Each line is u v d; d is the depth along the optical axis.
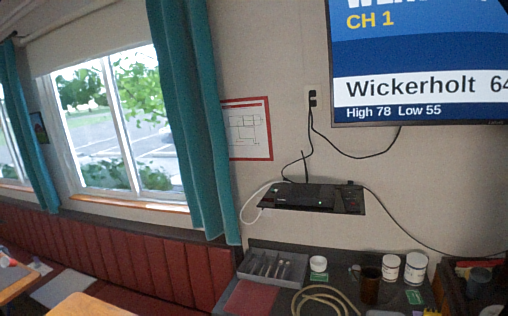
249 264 1.262
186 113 1.059
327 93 0.989
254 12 0.981
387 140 0.966
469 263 0.927
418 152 0.938
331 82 0.895
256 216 1.306
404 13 0.741
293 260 1.253
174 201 1.557
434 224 0.999
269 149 1.138
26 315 1.931
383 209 1.059
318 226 1.197
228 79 1.114
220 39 1.066
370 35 0.800
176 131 1.204
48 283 1.782
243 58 1.060
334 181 1.097
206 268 1.419
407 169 0.973
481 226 0.929
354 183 1.068
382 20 0.772
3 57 1.460
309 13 0.914
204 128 1.149
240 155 1.209
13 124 1.589
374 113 0.877
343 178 1.078
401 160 0.970
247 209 1.311
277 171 1.178
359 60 0.838
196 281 1.470
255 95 1.095
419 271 0.961
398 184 1.004
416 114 0.829
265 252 1.315
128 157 1.582
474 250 0.967
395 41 0.779
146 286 1.660
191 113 1.069
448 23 0.703
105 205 1.741
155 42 1.071
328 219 1.167
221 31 1.053
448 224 0.978
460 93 0.757
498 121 0.737
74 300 1.278
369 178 1.039
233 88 1.120
